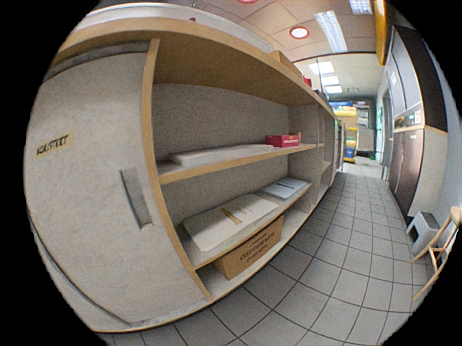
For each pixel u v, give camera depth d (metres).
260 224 0.424
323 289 0.351
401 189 0.630
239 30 0.457
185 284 0.253
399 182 0.705
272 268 0.550
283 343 0.137
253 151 0.361
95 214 0.108
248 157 0.320
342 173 1.985
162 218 0.184
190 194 0.435
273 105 0.675
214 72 0.298
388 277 0.190
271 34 1.289
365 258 0.409
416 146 0.365
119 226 0.144
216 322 0.254
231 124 0.507
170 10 0.181
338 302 0.246
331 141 1.145
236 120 0.520
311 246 0.655
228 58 0.231
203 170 0.242
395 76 0.459
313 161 0.742
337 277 0.385
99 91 0.084
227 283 0.387
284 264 0.565
